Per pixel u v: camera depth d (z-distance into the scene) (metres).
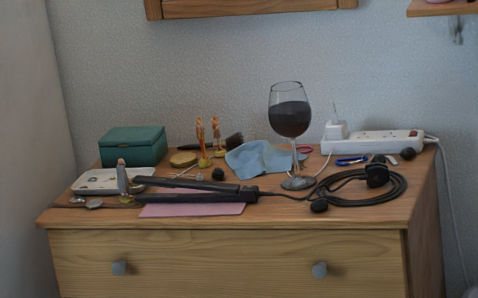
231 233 2.483
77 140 3.042
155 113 2.947
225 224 2.470
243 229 2.472
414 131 2.688
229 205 2.527
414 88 2.725
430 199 2.667
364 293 2.443
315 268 2.421
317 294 2.477
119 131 2.882
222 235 2.491
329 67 2.767
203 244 2.513
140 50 2.895
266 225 2.442
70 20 2.921
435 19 2.651
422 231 2.557
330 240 2.421
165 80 2.905
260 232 2.462
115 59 2.924
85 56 2.946
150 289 2.596
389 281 2.416
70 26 2.927
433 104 2.726
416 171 2.570
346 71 2.759
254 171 2.680
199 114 2.912
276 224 2.434
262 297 2.519
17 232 2.743
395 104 2.753
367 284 2.433
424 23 2.662
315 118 2.825
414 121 2.755
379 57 2.723
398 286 2.414
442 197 2.805
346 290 2.453
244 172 2.693
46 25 2.903
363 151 2.702
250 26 2.788
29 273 2.793
